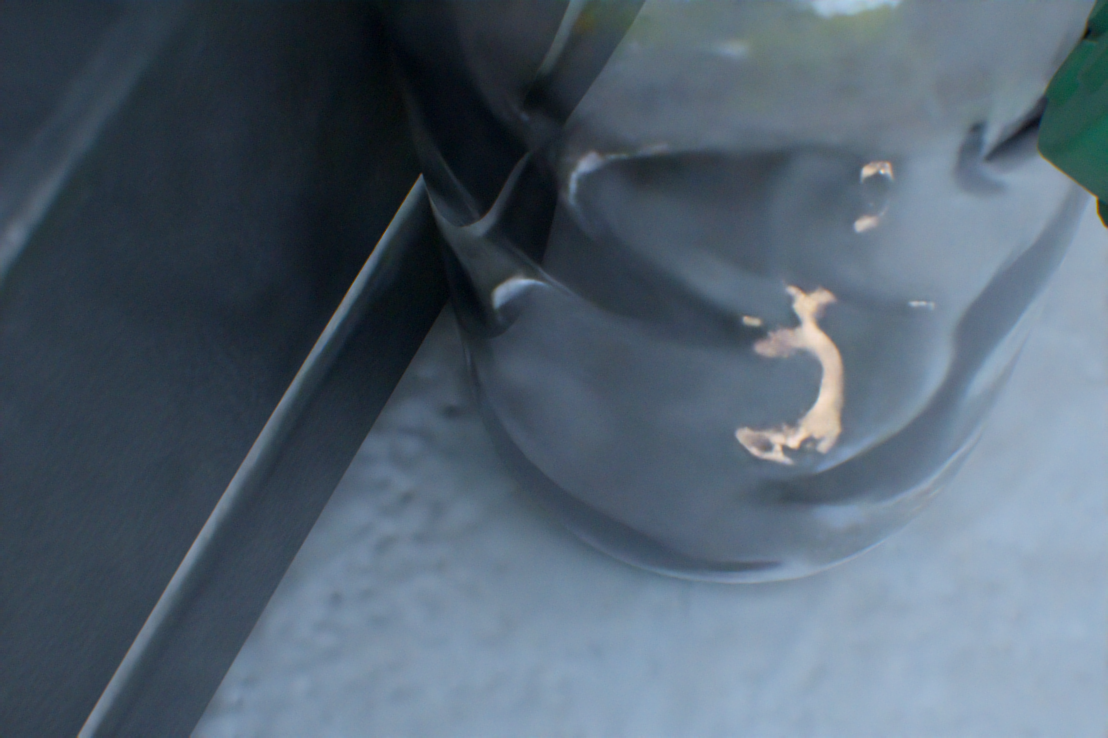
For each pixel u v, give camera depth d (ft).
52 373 0.275
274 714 0.428
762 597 0.434
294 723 0.427
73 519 0.304
